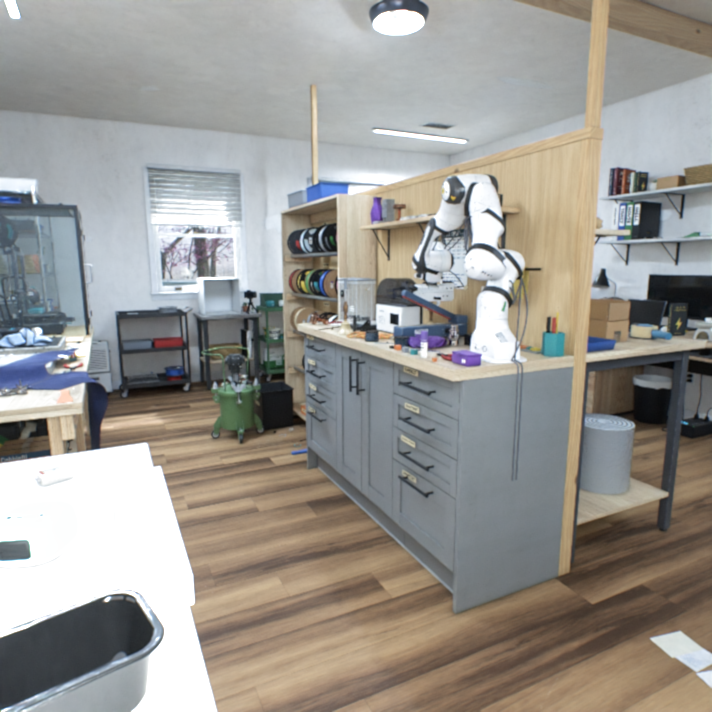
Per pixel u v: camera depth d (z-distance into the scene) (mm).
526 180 2033
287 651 1661
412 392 1977
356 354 2397
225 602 1906
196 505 2682
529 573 1973
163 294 5258
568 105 4461
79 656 404
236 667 1596
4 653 374
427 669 1584
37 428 2558
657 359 2165
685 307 3521
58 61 3428
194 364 5517
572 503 2017
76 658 403
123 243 5034
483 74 3725
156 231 5207
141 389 5215
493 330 1823
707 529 2403
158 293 5216
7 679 374
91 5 2694
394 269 3011
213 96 4176
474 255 1770
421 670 1580
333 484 2932
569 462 1971
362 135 5475
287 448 3512
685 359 2242
